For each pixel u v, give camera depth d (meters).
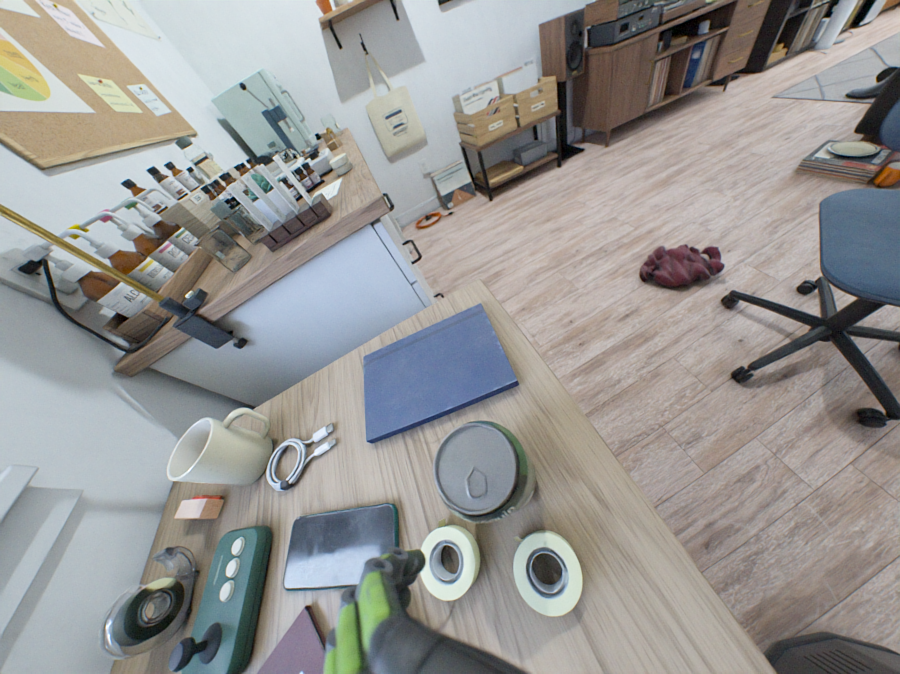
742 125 1.650
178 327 0.373
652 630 0.149
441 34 1.448
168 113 0.807
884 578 0.446
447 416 0.301
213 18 1.056
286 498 0.299
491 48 1.591
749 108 1.762
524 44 1.638
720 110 1.876
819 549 0.509
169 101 0.856
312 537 0.253
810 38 2.014
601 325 1.092
